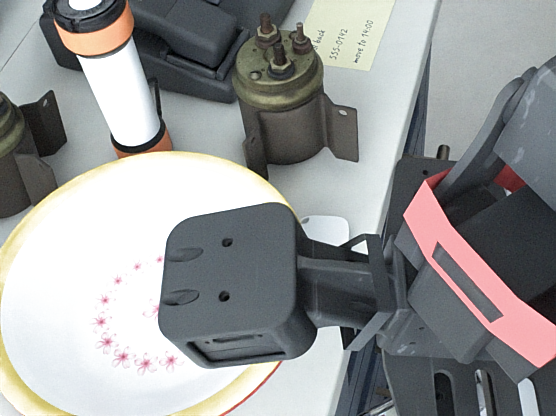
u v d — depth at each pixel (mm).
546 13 1765
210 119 626
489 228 209
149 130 559
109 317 515
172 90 643
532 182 193
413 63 636
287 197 566
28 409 435
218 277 237
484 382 276
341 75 638
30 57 706
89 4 473
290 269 230
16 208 580
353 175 571
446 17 1801
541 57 1680
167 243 252
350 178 569
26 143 553
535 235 209
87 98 661
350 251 253
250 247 239
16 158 542
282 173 581
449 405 266
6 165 546
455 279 204
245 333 224
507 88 187
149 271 534
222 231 247
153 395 466
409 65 635
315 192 566
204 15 609
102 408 444
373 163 575
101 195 539
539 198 217
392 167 572
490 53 1708
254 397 473
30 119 584
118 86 514
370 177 568
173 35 601
